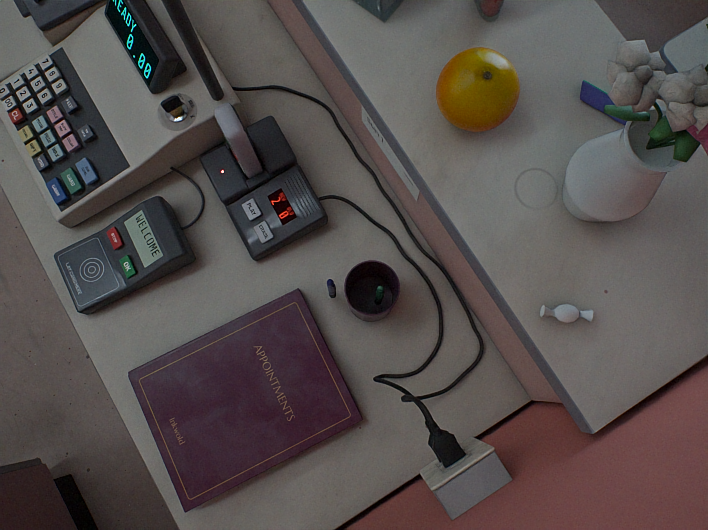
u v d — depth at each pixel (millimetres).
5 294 1611
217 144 878
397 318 834
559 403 733
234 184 831
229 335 805
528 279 540
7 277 1621
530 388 782
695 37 878
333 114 892
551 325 531
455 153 565
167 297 841
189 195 872
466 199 556
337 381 792
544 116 573
